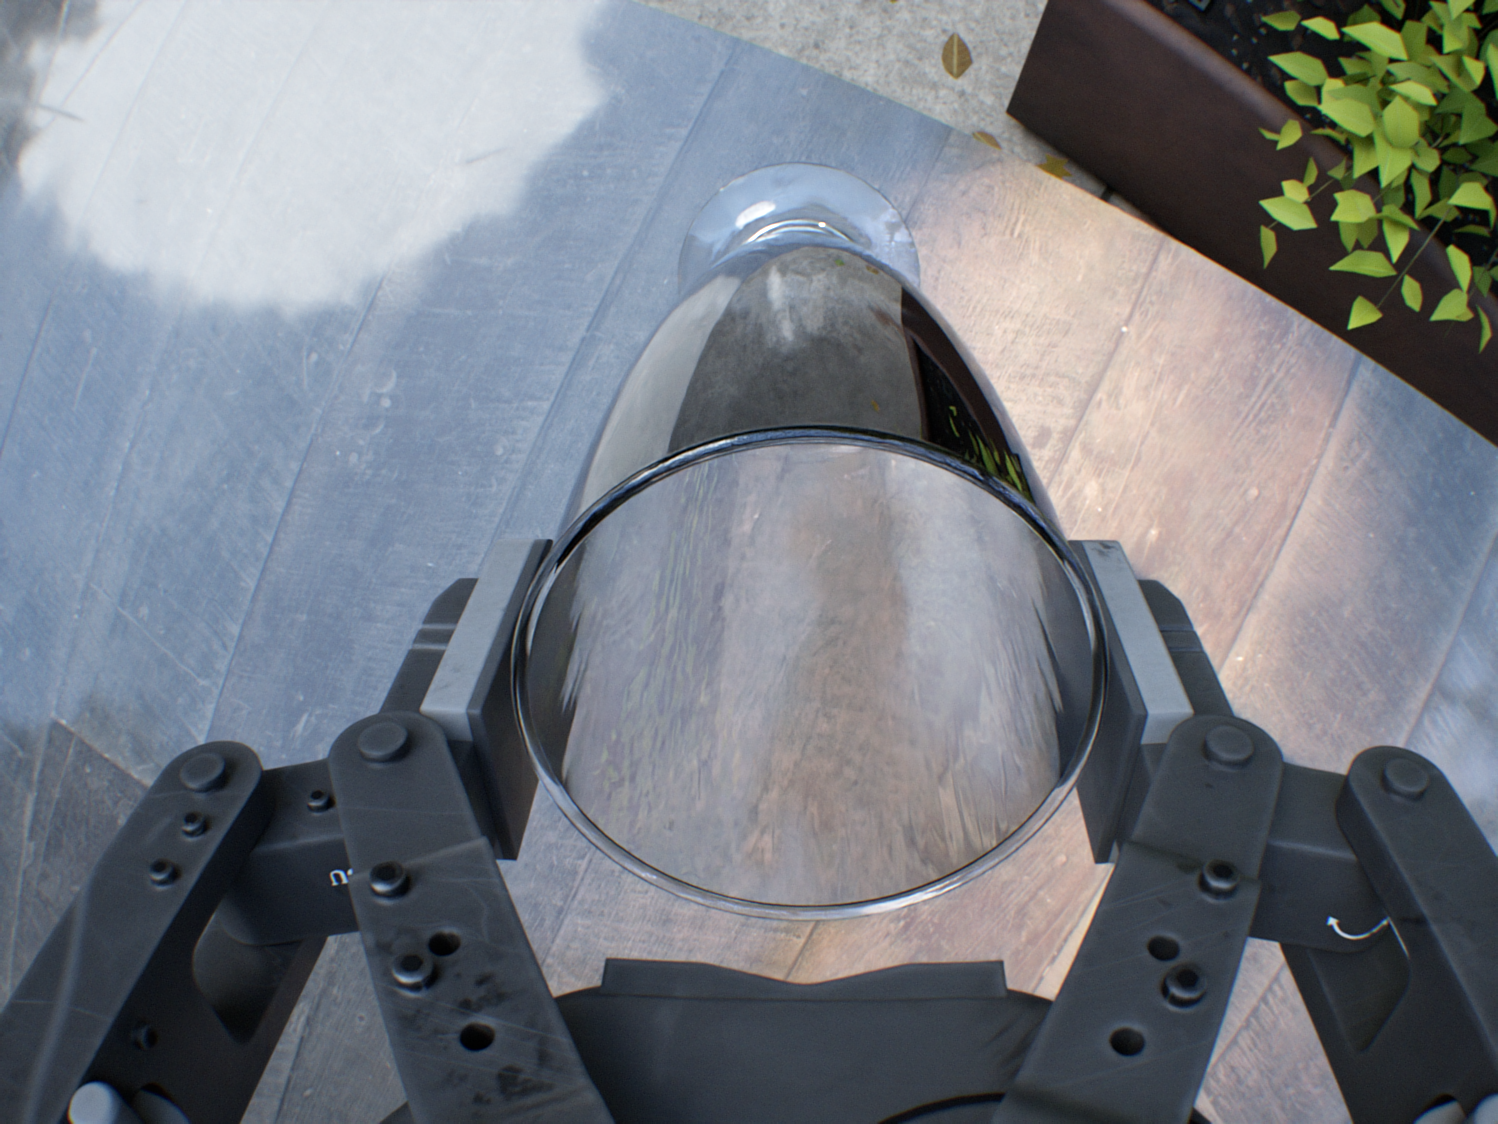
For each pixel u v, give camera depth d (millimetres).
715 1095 68
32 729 599
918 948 547
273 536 565
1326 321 1109
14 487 585
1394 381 494
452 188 538
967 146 509
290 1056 597
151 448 570
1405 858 80
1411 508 499
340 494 558
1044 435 518
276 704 574
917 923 546
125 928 77
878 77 1275
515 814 117
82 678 589
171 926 78
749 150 520
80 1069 64
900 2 1261
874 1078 69
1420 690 506
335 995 588
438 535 554
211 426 564
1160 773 93
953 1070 69
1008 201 509
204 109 549
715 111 520
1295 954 97
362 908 75
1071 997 67
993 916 541
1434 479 496
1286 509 507
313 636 567
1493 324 806
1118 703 107
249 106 546
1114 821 109
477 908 76
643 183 527
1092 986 68
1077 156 1209
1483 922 72
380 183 541
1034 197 508
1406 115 621
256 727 577
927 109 1272
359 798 93
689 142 523
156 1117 69
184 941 80
